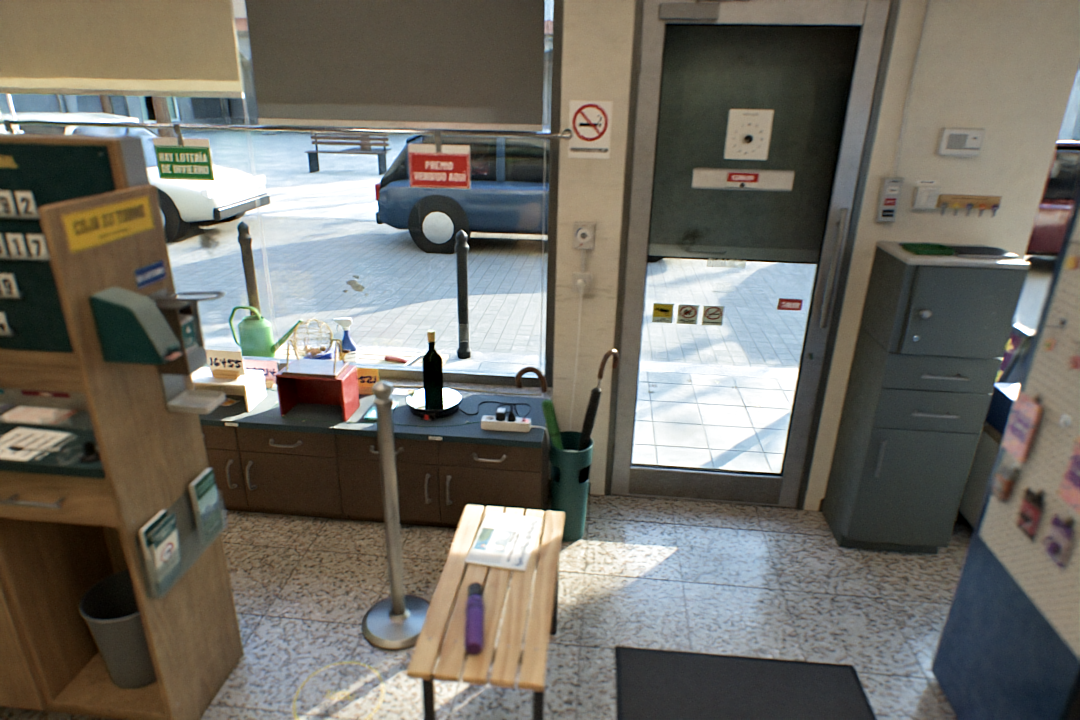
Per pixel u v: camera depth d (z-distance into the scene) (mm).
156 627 1908
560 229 2918
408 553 2936
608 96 2702
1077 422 1691
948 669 2234
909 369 2635
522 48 2743
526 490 2920
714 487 3300
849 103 2619
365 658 2395
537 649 1860
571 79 2693
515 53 2752
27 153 1699
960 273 2465
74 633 2164
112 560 2312
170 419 1919
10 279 1830
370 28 2777
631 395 3169
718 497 3318
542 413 3049
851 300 2896
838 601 2704
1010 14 2455
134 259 1736
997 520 2002
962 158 2647
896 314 2564
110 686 2146
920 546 2985
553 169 2926
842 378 3028
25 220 1767
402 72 2826
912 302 2522
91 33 2902
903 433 2735
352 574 2804
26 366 1938
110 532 2266
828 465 3192
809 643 2495
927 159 2661
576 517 2978
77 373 1929
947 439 2724
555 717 2184
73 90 2992
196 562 2085
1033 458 1854
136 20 2863
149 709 2070
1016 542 1907
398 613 2509
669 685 2300
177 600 1999
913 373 2639
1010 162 2634
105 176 1699
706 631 2542
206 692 2181
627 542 3033
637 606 2659
